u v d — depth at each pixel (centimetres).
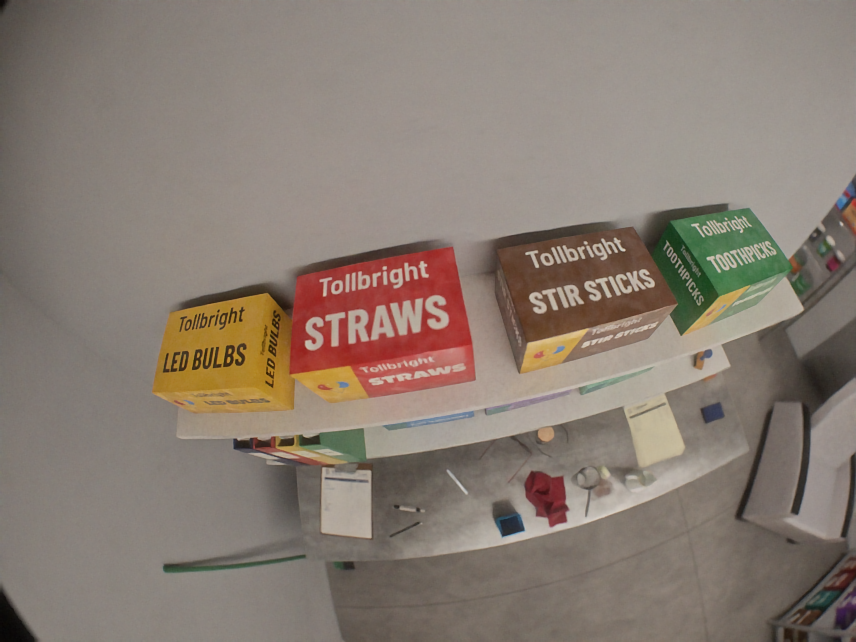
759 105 40.7
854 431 126.4
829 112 40.1
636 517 181.1
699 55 33.7
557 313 49.3
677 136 46.5
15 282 26.9
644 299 50.2
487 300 65.8
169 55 20.7
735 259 51.9
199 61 23.3
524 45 32.5
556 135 44.4
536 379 57.5
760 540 155.2
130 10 13.1
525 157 47.0
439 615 151.8
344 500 116.2
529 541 178.2
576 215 59.6
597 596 154.6
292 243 51.1
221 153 34.1
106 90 18.7
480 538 109.8
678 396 135.9
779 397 213.4
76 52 11.5
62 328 46.2
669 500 184.5
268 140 35.3
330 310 47.9
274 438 60.3
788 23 25.9
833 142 47.5
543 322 48.6
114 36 14.2
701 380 139.0
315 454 68.1
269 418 53.5
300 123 34.9
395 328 46.2
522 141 44.5
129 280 45.0
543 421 89.9
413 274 50.9
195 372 44.2
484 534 110.6
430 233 56.7
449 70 33.9
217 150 33.5
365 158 41.8
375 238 54.9
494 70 34.8
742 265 51.2
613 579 159.9
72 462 38.3
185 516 78.5
